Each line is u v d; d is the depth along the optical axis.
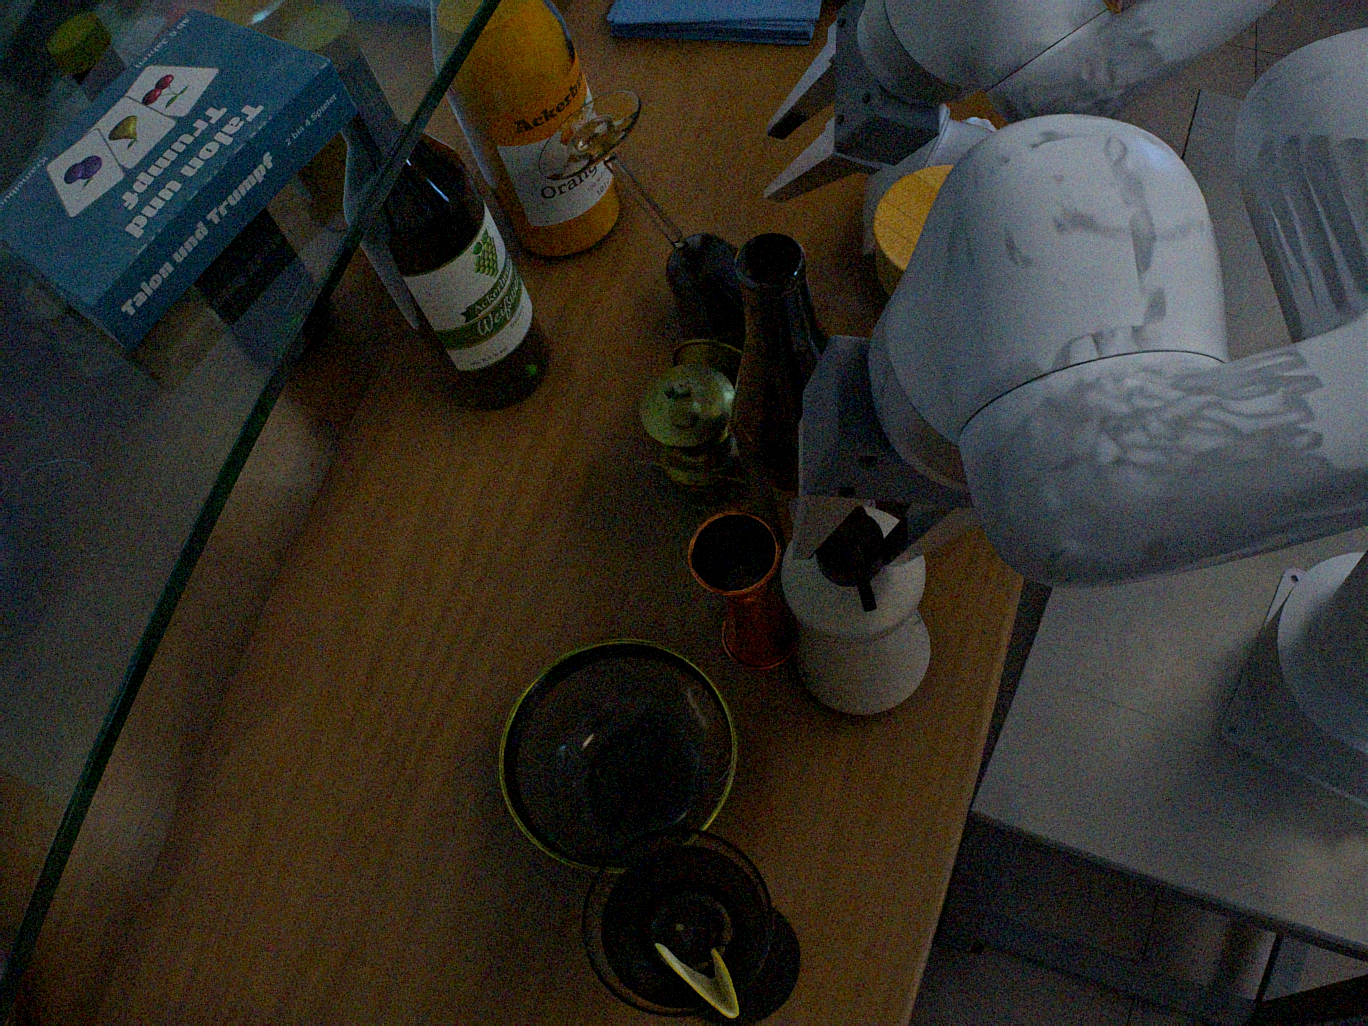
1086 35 0.504
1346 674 0.589
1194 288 0.274
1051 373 0.273
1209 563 0.285
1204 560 0.281
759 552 0.603
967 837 0.765
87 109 0.443
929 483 0.403
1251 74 1.945
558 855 0.580
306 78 0.418
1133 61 0.493
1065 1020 1.329
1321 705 0.611
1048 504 0.274
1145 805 0.679
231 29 0.446
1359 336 0.239
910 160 0.683
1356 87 0.252
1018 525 0.283
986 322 0.285
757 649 0.651
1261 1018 1.076
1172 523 0.262
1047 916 1.393
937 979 1.384
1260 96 0.279
